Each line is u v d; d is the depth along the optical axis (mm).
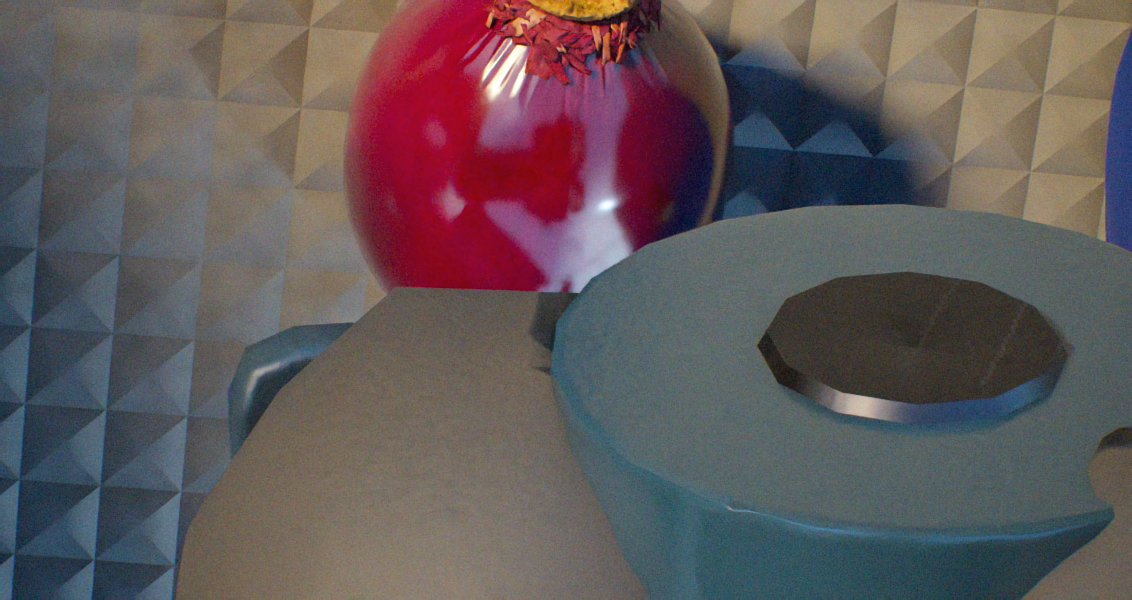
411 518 95
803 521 89
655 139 163
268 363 108
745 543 90
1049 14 184
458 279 166
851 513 90
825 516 89
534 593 93
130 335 184
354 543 95
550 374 97
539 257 164
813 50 183
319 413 99
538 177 162
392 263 169
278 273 183
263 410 108
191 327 184
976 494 91
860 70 184
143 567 188
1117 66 185
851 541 89
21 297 182
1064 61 185
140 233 182
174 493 187
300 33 179
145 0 178
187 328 184
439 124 163
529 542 94
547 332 100
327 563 95
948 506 90
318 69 180
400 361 99
